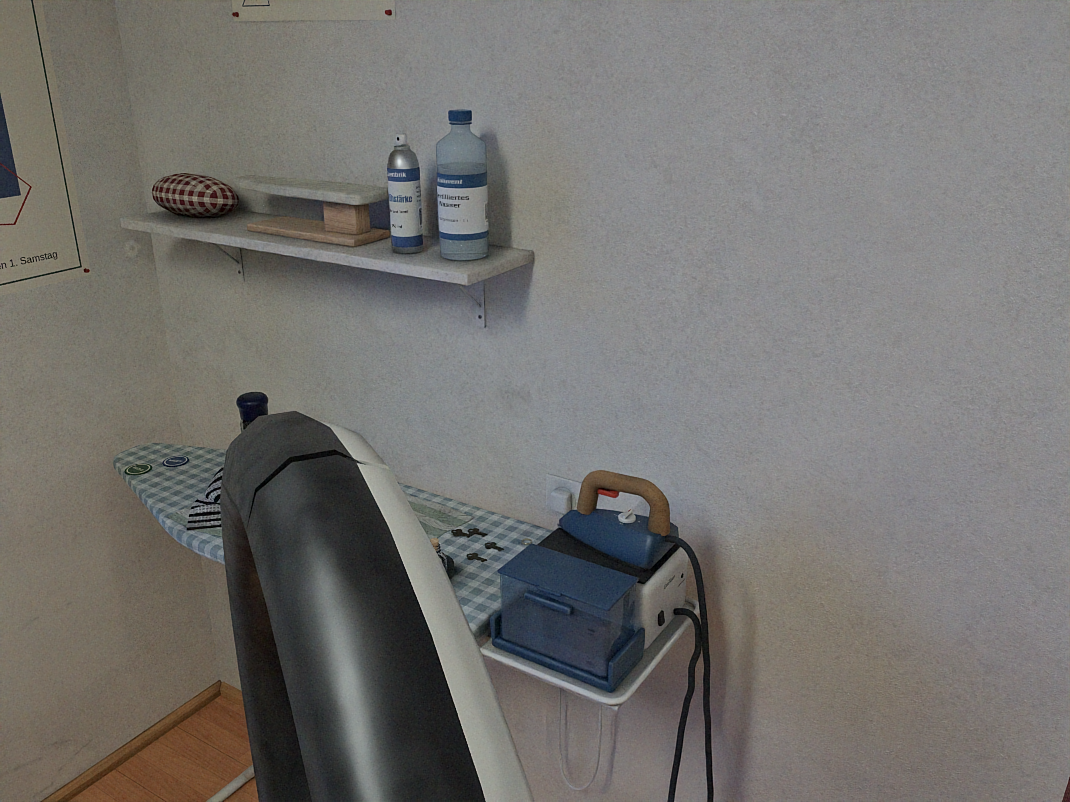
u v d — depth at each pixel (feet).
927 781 5.219
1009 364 4.315
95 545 7.578
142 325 7.543
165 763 8.180
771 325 4.879
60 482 7.211
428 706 0.842
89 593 7.619
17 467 6.898
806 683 5.447
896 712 5.189
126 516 7.771
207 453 7.026
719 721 5.881
